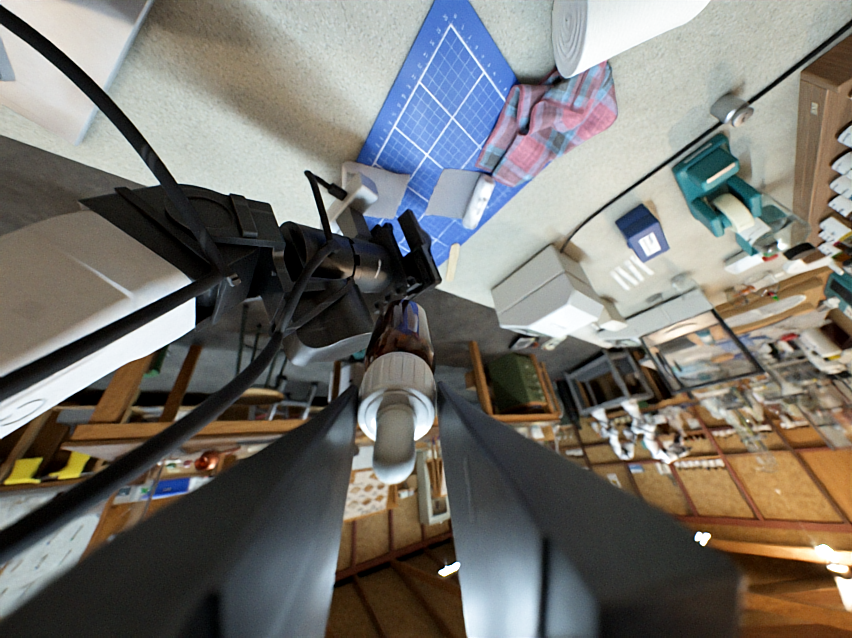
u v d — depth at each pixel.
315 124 0.276
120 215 0.123
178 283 0.128
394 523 4.014
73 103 0.231
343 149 0.301
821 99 0.295
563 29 0.219
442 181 0.348
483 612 0.051
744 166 0.396
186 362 1.947
